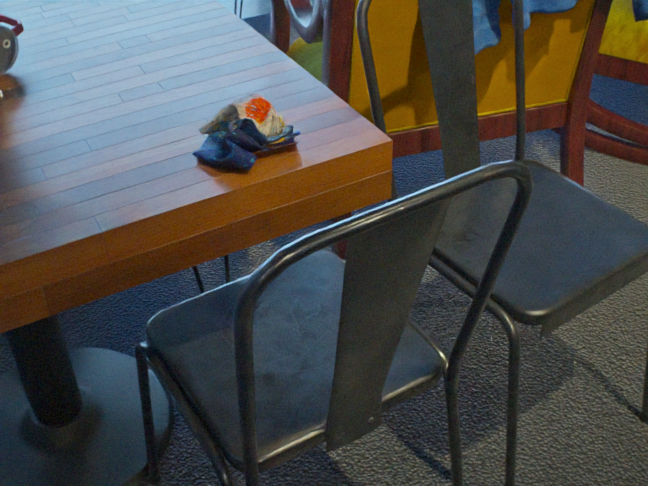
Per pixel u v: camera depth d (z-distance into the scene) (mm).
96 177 1082
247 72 1314
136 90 1277
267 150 1097
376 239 846
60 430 1620
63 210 1024
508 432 1399
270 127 1093
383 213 812
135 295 2043
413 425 1697
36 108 1243
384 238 853
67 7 1574
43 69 1353
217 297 1344
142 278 1051
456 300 1999
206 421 1142
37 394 1574
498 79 1977
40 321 1479
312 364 1226
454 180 851
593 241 1440
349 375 1039
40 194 1054
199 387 1188
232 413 1151
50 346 1521
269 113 1099
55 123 1203
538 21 1882
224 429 1125
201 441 1128
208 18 1497
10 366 1855
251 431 973
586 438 1652
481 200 1547
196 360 1235
